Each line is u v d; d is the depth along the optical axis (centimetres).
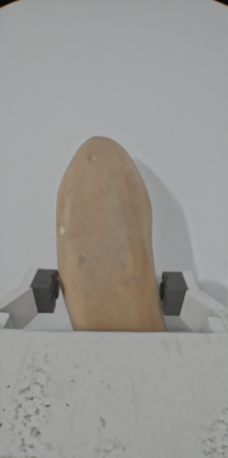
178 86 18.9
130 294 10.7
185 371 6.5
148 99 18.6
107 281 10.5
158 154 17.6
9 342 7.1
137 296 10.8
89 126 18.0
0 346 7.0
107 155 12.3
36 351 6.9
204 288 15.7
